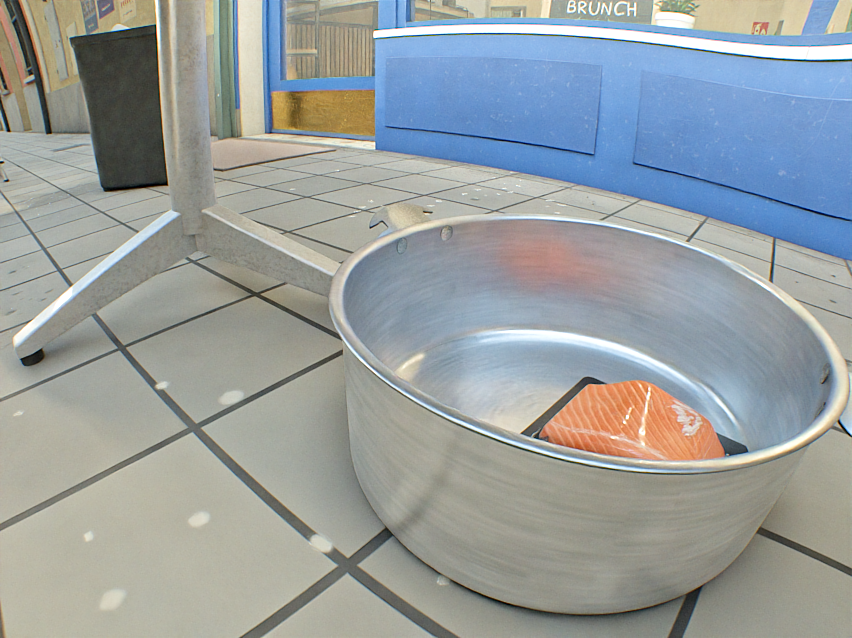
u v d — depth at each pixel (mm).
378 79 1724
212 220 569
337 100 2137
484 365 502
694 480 185
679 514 196
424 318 502
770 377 352
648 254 478
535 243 514
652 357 508
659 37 1047
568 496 202
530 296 543
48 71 5301
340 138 2246
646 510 196
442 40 1487
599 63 1196
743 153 1025
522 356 518
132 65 1150
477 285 524
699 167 1122
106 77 1155
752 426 372
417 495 259
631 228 481
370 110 2033
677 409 368
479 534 238
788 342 328
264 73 2404
